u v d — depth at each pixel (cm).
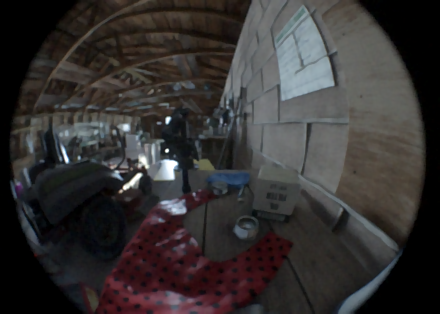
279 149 52.5
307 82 27.4
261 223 20.4
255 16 45.7
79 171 41.3
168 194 31.0
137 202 111.0
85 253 33.5
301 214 20.9
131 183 194.6
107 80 167.4
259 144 79.1
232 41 133.3
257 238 16.7
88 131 352.3
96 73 118.3
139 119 869.6
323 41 13.5
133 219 105.9
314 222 17.3
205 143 191.0
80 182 40.0
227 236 17.8
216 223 21.2
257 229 17.5
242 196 31.2
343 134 17.8
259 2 30.1
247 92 100.4
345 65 9.1
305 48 21.8
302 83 30.0
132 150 549.8
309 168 31.8
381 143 5.7
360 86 7.7
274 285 7.5
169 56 140.9
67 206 24.5
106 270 33.0
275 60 43.9
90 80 127.9
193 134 1019.8
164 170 81.9
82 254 30.0
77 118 270.2
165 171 80.0
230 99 182.2
